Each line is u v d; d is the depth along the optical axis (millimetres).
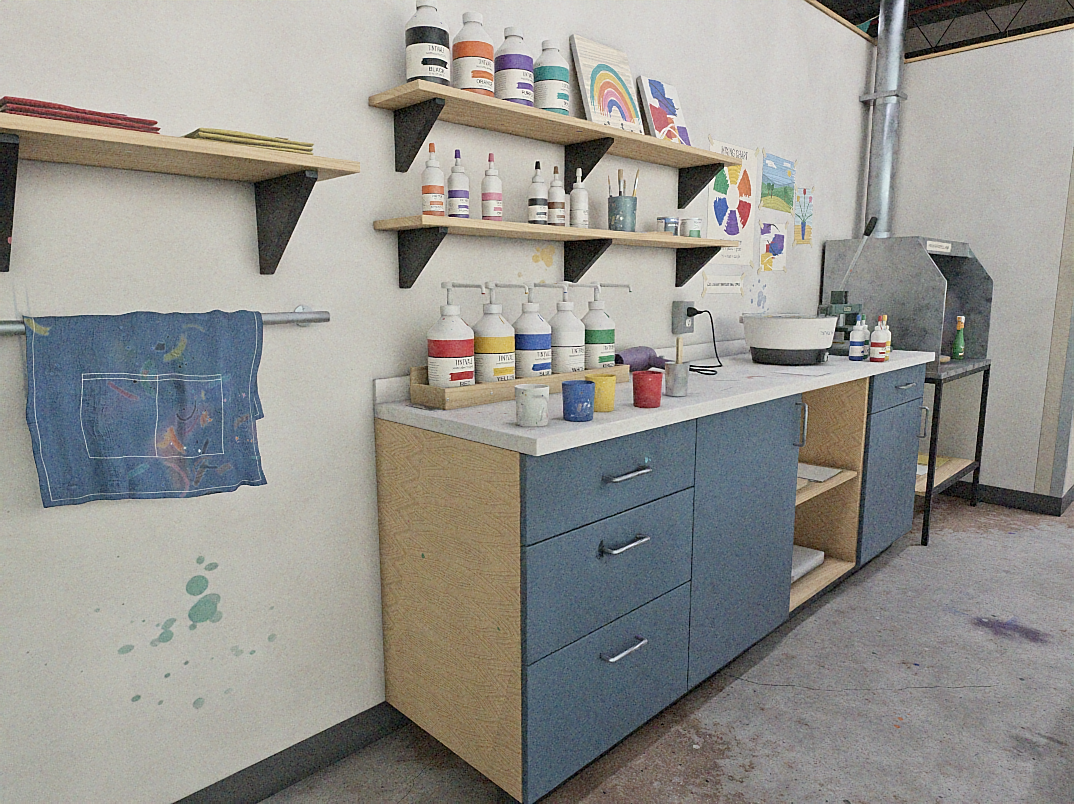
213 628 1501
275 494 1566
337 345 1633
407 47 1572
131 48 1275
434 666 1657
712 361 2645
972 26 7196
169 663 1445
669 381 1806
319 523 1652
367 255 1661
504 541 1417
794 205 3148
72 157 1167
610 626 1599
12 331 1129
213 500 1471
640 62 2285
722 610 1967
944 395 3916
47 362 1164
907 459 2973
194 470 1352
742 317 2673
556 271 2119
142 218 1318
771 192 2985
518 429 1399
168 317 1288
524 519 1368
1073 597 2668
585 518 1491
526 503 1359
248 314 1392
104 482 1237
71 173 1232
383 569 1775
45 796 1313
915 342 3138
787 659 2231
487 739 1538
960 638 2361
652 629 1724
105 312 1293
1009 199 3596
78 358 1195
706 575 1882
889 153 3461
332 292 1609
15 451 1220
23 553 1245
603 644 1588
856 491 2670
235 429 1398
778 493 2135
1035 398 3615
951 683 2094
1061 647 2300
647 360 2303
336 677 1732
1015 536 3316
